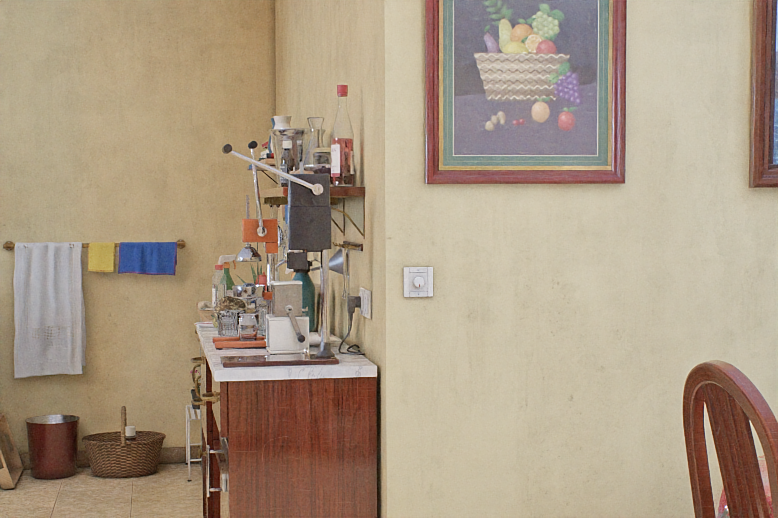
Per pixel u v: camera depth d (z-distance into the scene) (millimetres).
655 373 3585
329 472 3539
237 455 3488
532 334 3532
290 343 3796
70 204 6267
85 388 6316
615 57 3511
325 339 3625
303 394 3516
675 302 3585
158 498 5635
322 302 3622
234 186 6417
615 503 3584
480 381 3517
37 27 6205
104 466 6051
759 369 3627
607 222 3548
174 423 6406
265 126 6435
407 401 3491
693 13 3558
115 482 5966
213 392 3761
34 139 6223
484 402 3521
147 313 6359
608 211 3547
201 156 6380
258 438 3497
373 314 3669
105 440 6261
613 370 3568
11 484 5812
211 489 3901
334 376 3523
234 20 6385
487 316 3512
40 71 6216
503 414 3529
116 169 6303
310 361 3557
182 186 6368
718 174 3587
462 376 3509
